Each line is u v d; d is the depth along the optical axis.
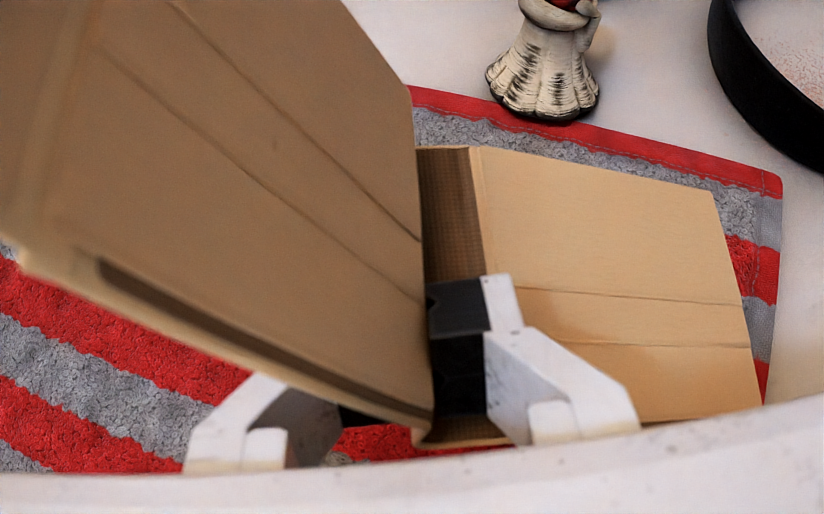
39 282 0.226
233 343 0.062
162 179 0.057
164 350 0.210
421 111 0.249
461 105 0.249
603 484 0.065
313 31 0.094
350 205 0.093
